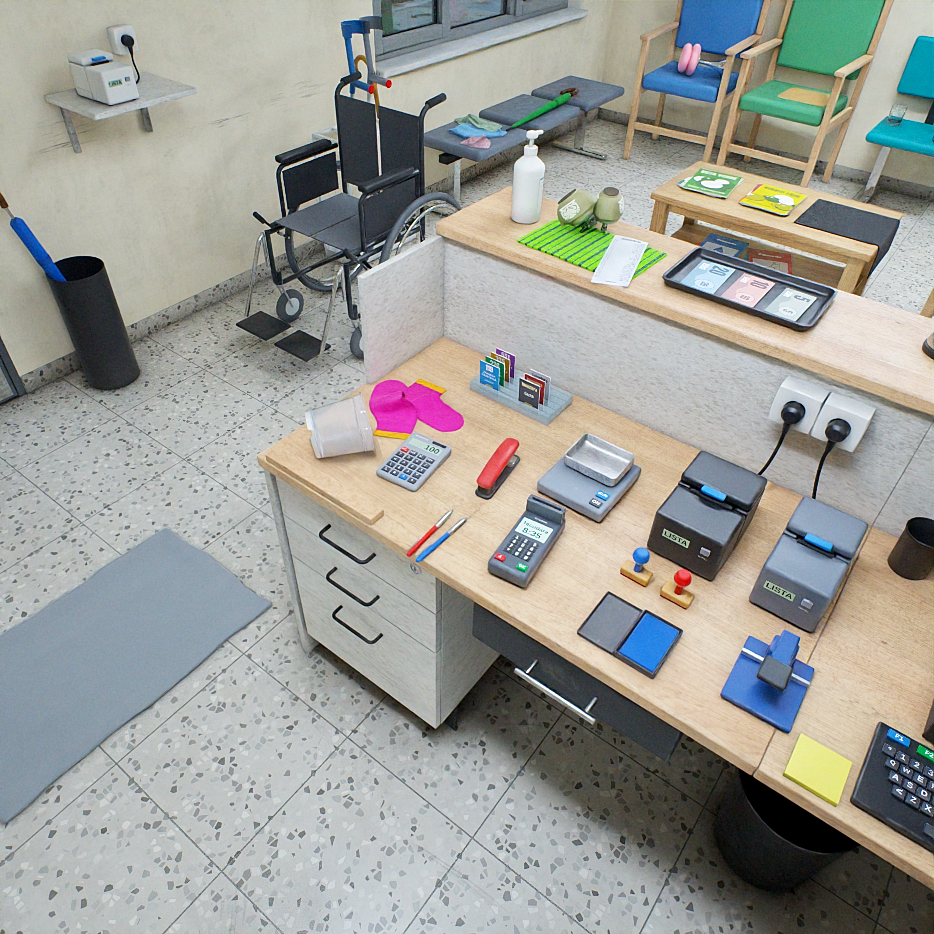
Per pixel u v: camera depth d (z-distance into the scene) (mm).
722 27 4609
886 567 1362
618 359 1604
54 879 1605
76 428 2735
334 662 2025
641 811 1746
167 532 2348
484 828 1708
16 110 2436
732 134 4948
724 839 1644
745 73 4265
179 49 2788
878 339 1370
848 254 3042
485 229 1678
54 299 2814
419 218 2905
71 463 2593
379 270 1586
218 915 1562
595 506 1414
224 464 2610
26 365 2836
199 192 3120
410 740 1863
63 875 1612
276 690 1957
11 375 2806
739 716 1130
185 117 2925
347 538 1524
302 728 1880
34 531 2352
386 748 1846
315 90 3378
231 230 3336
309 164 3022
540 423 1651
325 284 3467
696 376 1506
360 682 1981
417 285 1720
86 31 2504
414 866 1644
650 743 1216
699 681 1174
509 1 4348
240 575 2242
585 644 1220
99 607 2133
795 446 1452
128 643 2046
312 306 3431
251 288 3053
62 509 2427
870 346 1351
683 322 1441
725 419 1518
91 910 1563
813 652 1221
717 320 1406
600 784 1792
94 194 2764
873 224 3210
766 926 1573
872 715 1137
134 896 1585
